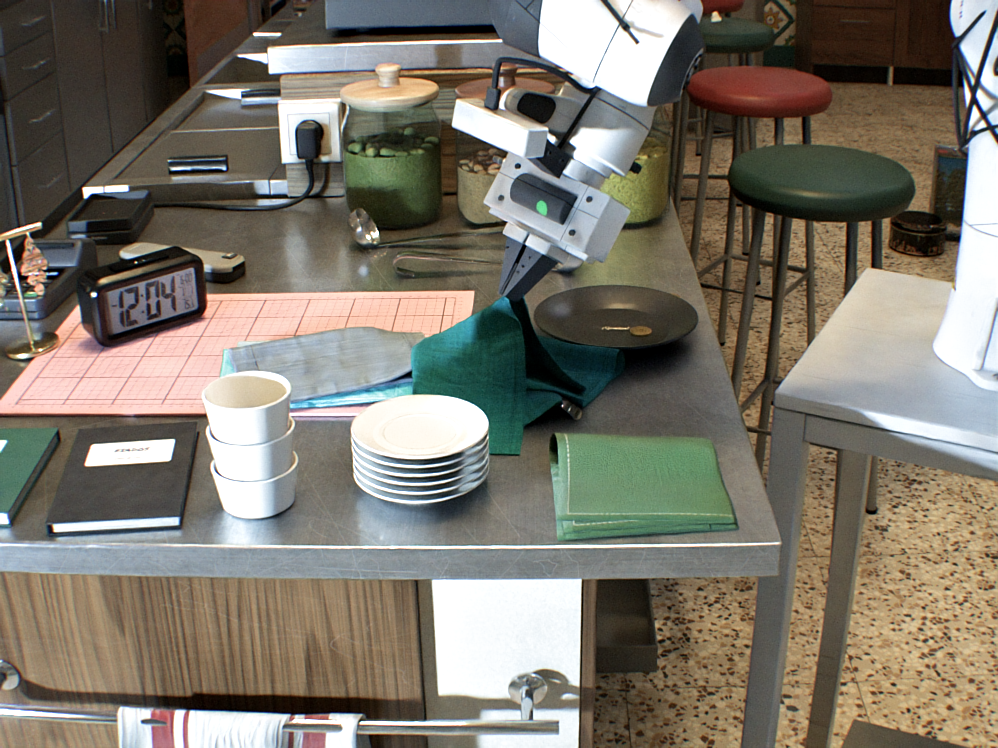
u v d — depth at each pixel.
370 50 1.730
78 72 4.516
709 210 4.537
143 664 1.043
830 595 1.677
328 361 1.247
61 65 4.336
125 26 5.048
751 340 3.496
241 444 0.988
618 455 1.068
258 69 2.719
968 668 2.177
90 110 4.668
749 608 2.374
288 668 1.040
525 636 1.035
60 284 1.442
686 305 1.360
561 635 1.034
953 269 3.996
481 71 1.728
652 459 1.067
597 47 1.042
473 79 1.727
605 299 1.401
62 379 1.254
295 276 1.512
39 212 4.180
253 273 1.524
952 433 1.142
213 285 1.491
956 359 1.250
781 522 1.263
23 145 4.016
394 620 1.018
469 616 1.027
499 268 1.523
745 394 3.196
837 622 1.688
